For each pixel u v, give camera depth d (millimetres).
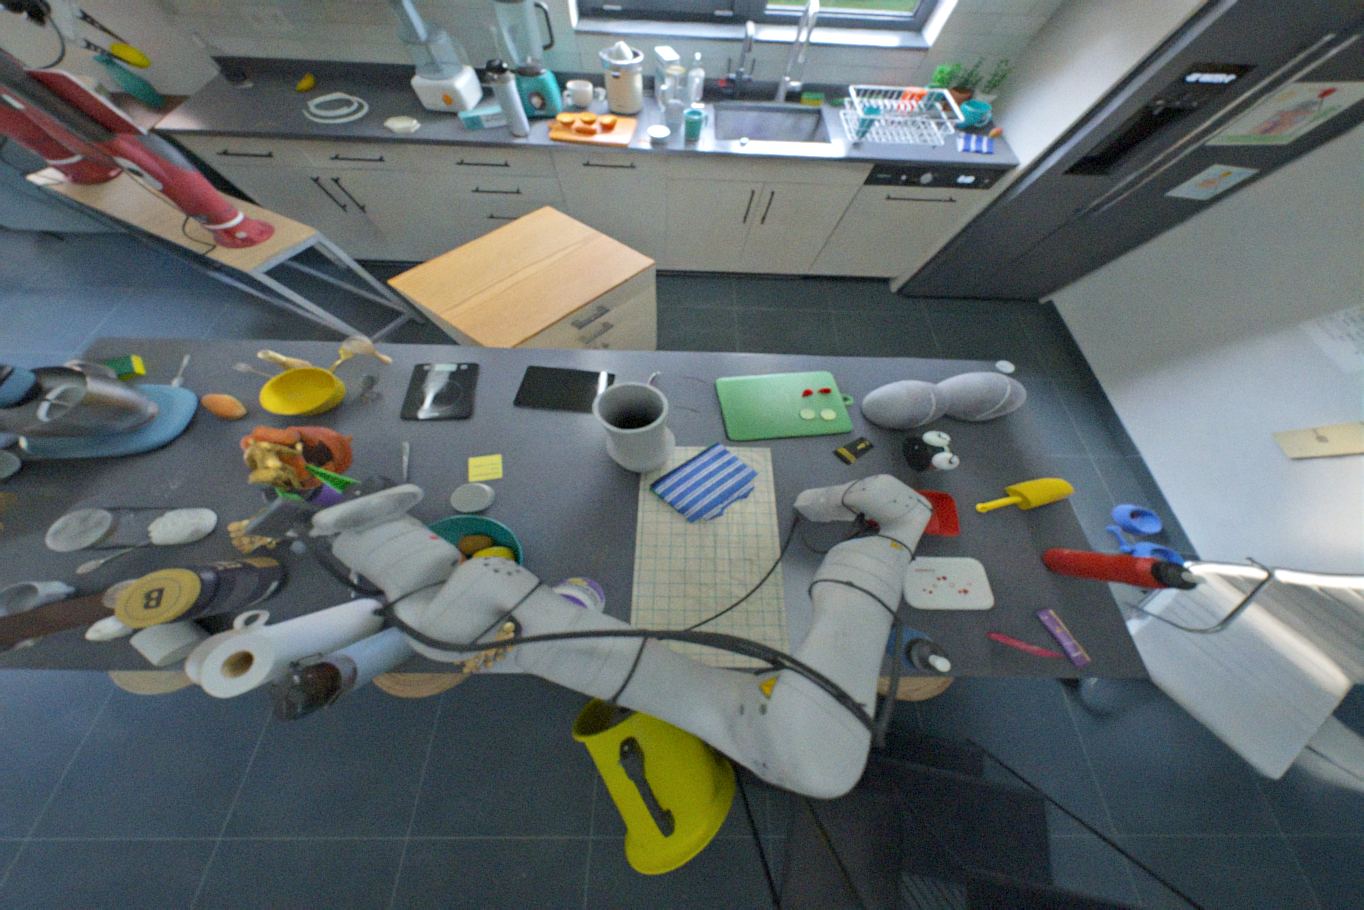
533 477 880
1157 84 1185
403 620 308
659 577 791
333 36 1546
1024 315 2342
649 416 708
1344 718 1448
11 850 1177
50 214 2089
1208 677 1104
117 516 665
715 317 2253
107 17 1502
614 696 296
